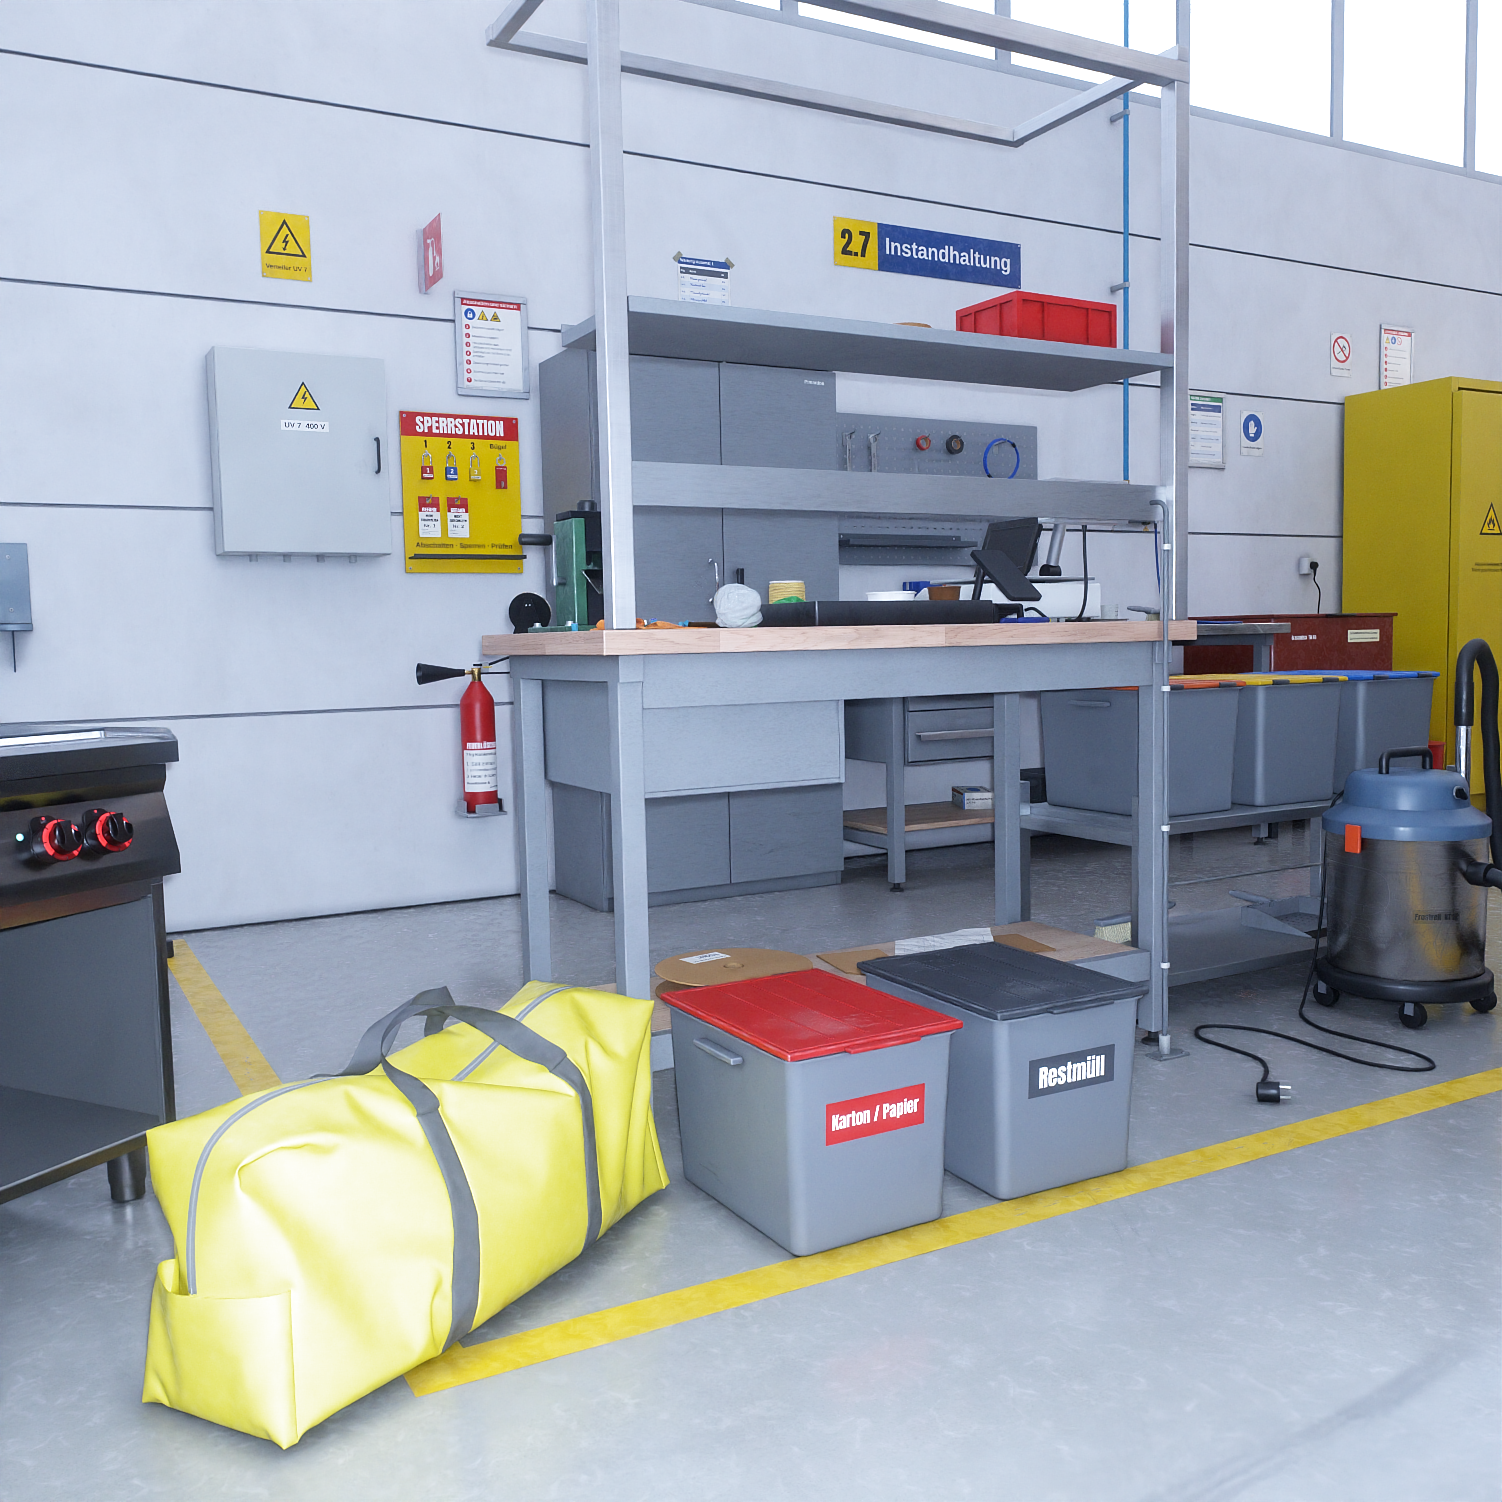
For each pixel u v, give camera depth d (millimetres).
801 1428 1509
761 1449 1471
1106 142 5808
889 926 4109
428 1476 1436
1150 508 2760
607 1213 1930
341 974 3652
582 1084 1890
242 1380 1480
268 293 4247
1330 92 6507
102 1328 1766
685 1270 1893
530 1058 1895
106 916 2218
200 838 4246
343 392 4210
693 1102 2156
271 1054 2944
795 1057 1871
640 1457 1462
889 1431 1500
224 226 4176
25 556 3969
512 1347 1695
